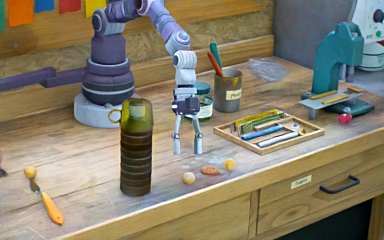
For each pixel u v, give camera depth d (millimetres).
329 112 2354
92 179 1918
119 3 2092
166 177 1942
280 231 2131
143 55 2482
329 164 2173
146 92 2447
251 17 2715
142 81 2483
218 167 2001
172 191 1878
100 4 2304
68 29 2265
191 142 2131
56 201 1813
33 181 1878
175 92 1912
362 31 2522
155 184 1907
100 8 2152
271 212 2082
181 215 1866
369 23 2529
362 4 2499
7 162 1981
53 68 2155
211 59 2262
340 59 2340
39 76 2124
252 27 2732
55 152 2043
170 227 1873
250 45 2721
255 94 2464
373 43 2708
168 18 1954
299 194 2131
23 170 1948
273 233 2116
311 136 2170
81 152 2049
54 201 1812
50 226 1712
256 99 2427
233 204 1983
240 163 2026
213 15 2581
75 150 2059
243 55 2715
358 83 2589
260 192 2033
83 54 2346
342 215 2736
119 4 2090
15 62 2215
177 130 1896
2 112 2212
